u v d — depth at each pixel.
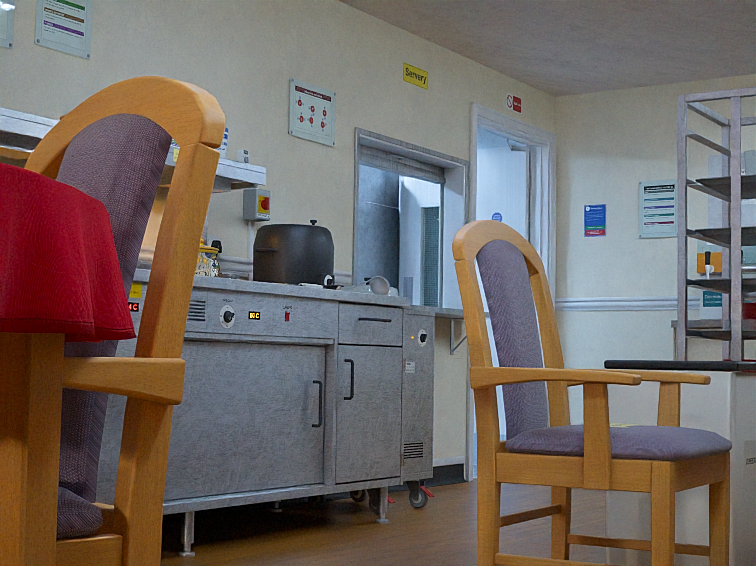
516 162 7.779
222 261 5.090
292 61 5.540
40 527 1.125
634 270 7.455
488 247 2.917
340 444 4.562
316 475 4.498
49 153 1.675
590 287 7.608
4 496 1.118
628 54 6.744
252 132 5.292
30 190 0.901
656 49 6.627
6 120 3.727
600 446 2.580
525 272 3.038
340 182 5.831
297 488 4.383
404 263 8.179
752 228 3.788
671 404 2.990
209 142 1.398
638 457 2.565
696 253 7.246
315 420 4.501
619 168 7.553
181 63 4.927
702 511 3.179
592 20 6.102
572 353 7.646
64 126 1.667
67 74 4.422
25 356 1.116
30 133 3.804
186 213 1.374
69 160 1.591
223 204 5.122
